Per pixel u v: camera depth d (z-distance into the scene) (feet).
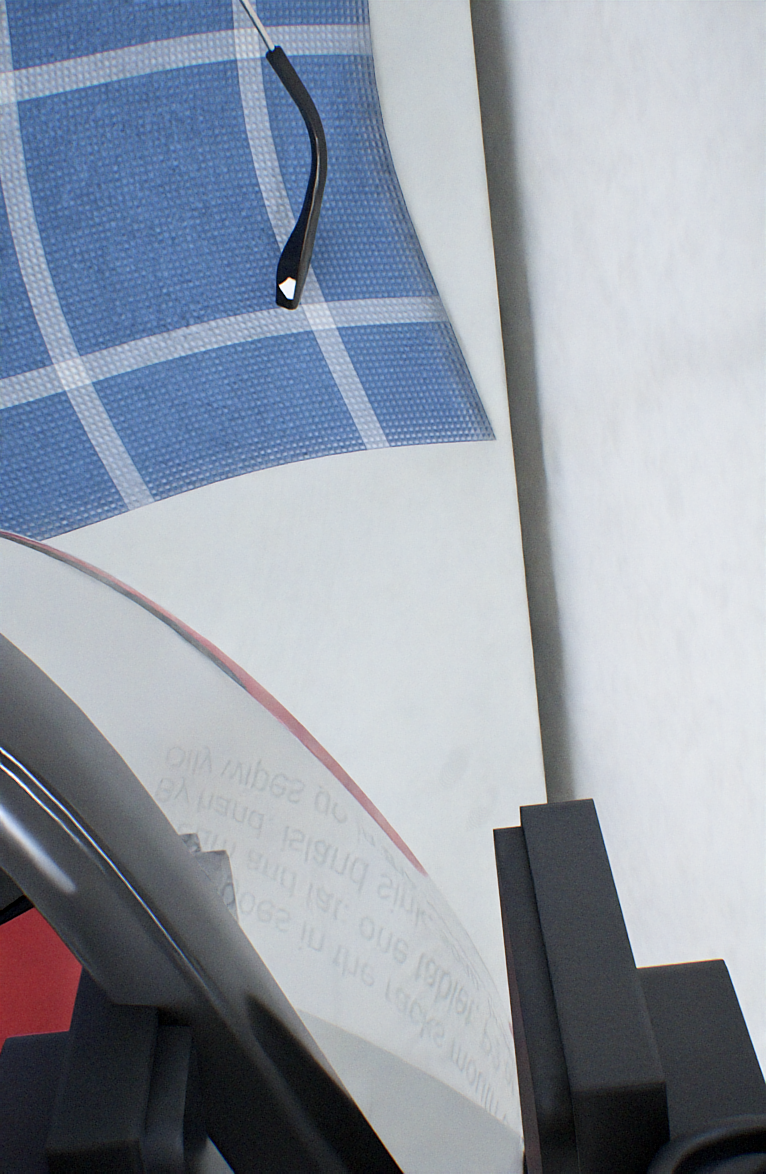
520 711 1.774
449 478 1.689
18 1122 0.477
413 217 1.626
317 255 1.578
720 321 1.614
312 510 1.622
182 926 0.463
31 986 1.408
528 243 1.756
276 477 1.598
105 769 0.478
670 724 1.780
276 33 1.525
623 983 0.450
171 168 1.498
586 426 1.761
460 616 1.721
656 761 1.806
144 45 1.470
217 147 1.515
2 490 1.469
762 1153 0.409
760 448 1.617
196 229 1.517
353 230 1.591
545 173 1.718
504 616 1.746
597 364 1.731
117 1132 0.419
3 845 0.462
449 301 1.659
